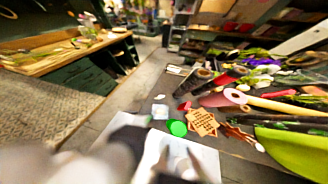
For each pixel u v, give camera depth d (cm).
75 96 129.7
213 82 29.6
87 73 84.9
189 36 173.3
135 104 124.8
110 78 121.7
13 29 62.8
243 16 150.6
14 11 59.2
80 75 79.2
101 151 6.6
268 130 31.6
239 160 85.6
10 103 117.0
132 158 8.2
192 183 7.9
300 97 42.5
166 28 212.3
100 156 6.1
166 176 8.6
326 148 20.1
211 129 31.8
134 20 297.8
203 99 40.3
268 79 46.7
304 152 22.5
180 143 37.6
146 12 279.1
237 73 21.2
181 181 8.1
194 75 20.1
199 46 187.2
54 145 87.2
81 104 120.8
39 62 57.7
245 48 185.2
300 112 36.6
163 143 37.3
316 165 20.7
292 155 24.3
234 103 26.5
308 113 36.1
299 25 136.2
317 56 68.7
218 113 40.4
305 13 126.5
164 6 275.1
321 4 115.5
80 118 107.2
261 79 49.0
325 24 163.6
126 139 9.0
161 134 39.7
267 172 80.4
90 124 102.8
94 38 92.2
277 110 39.7
